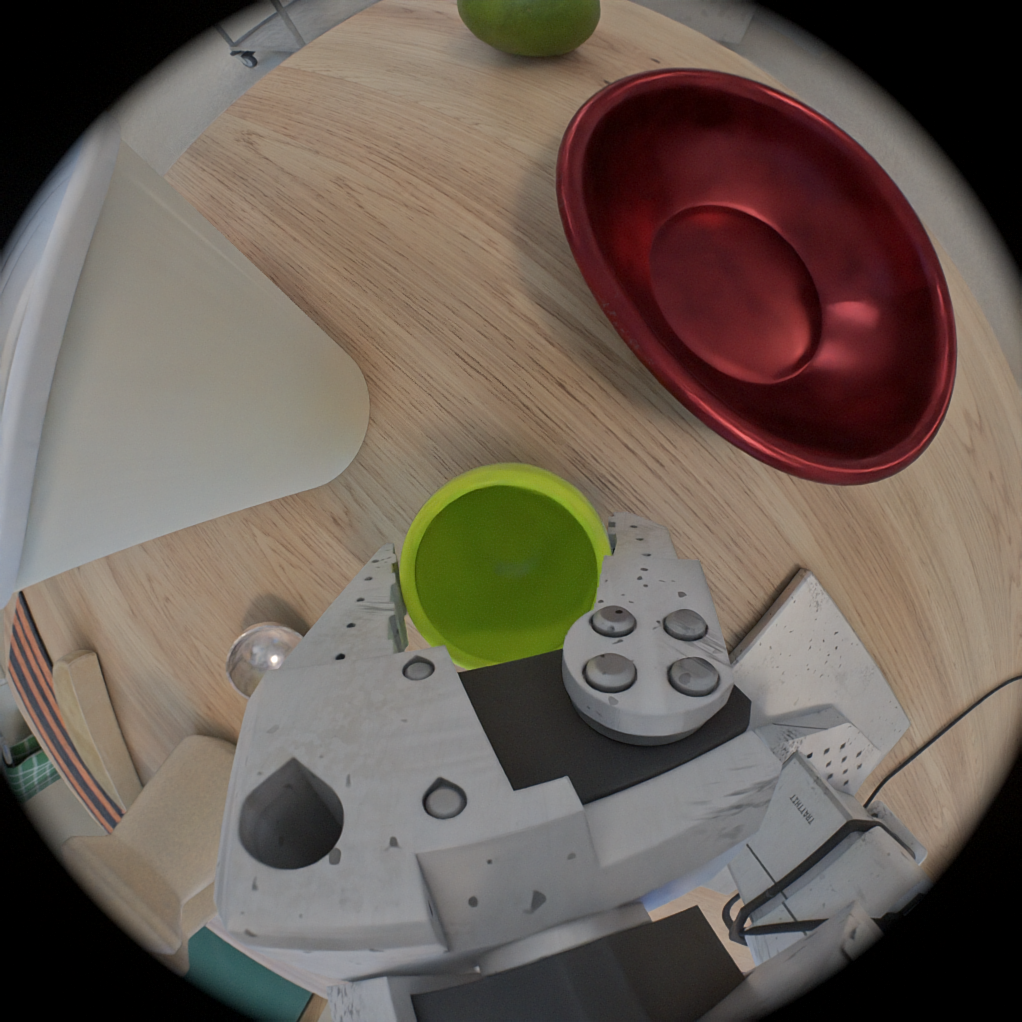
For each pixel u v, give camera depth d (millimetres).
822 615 138
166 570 166
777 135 95
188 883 90
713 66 120
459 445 151
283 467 99
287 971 216
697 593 58
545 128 135
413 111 137
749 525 146
